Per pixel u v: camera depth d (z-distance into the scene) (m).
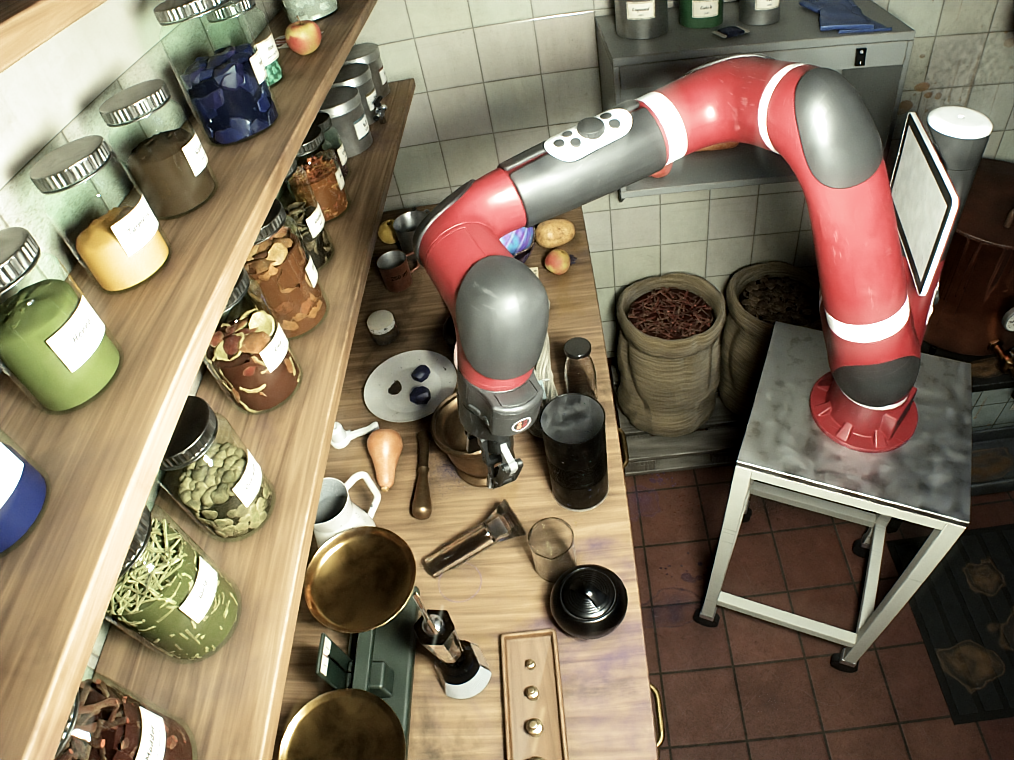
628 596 0.991
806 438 1.159
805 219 1.897
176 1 0.717
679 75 1.303
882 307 0.720
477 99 1.664
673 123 0.715
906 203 0.889
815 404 1.195
